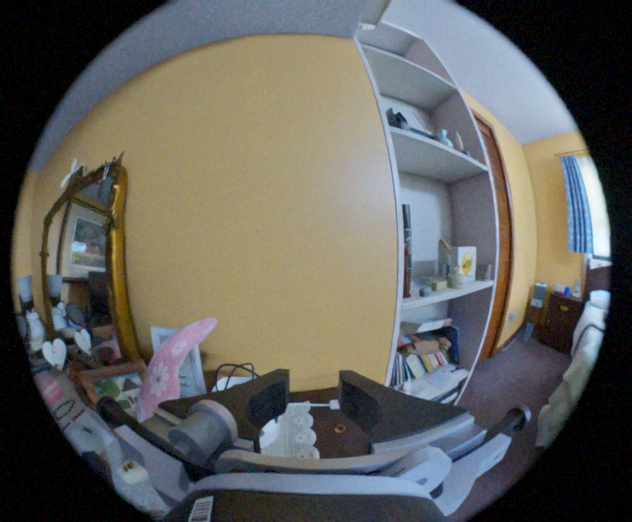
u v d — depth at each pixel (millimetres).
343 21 199
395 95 561
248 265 349
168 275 324
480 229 534
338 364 405
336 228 365
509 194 781
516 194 822
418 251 682
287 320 373
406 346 590
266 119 314
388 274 394
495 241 460
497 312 926
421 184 652
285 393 88
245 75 281
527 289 1015
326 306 381
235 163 320
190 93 264
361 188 362
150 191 292
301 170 341
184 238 322
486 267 486
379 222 377
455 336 596
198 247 330
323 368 401
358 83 325
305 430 260
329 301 381
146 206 295
